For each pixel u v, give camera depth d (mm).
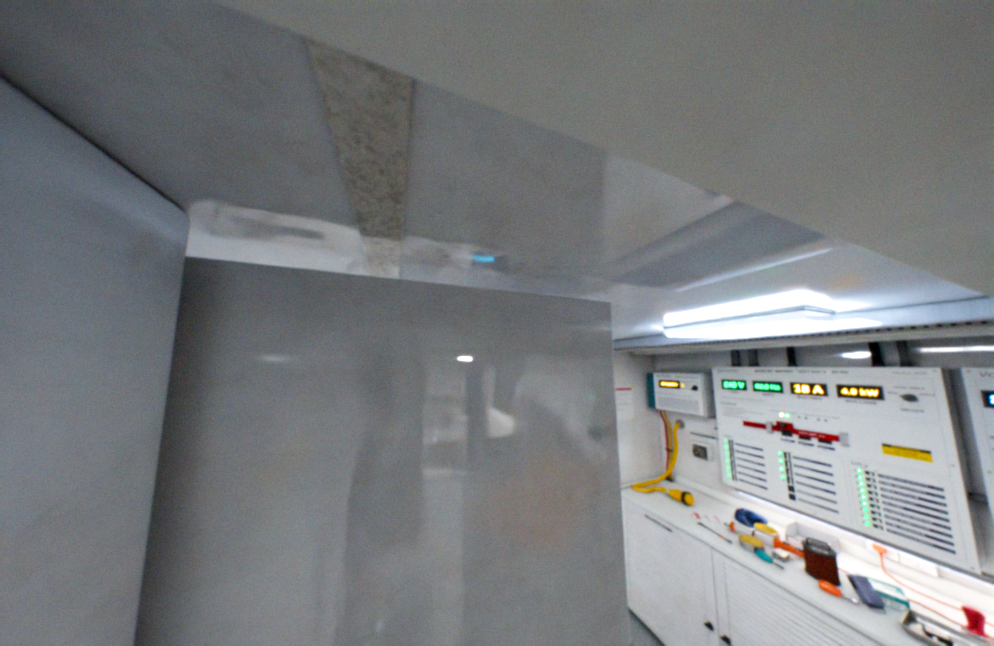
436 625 274
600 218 230
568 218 230
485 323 331
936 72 82
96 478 156
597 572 352
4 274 116
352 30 71
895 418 1113
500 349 335
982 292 340
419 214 223
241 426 234
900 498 1096
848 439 1226
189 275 232
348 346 272
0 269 115
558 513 340
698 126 101
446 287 317
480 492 306
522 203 208
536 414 344
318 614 240
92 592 156
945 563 1005
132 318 173
